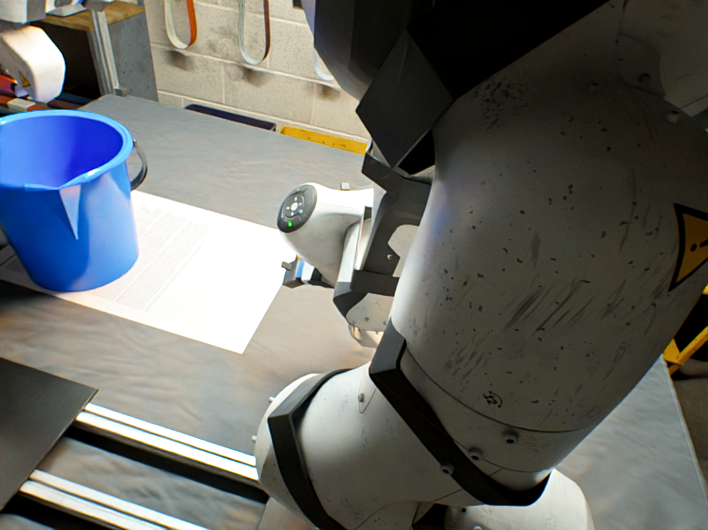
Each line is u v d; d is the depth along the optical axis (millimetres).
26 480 599
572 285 131
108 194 802
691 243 123
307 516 308
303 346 873
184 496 645
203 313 895
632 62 149
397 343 191
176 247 1022
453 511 285
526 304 139
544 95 142
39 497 589
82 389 702
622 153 122
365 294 472
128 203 876
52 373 752
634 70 149
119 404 731
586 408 161
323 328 913
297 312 934
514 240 135
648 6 147
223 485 664
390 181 352
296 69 1851
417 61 142
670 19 150
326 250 565
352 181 1344
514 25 135
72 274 850
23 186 688
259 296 951
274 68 1866
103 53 1440
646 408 887
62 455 659
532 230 130
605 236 122
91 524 601
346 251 531
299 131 1982
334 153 1453
